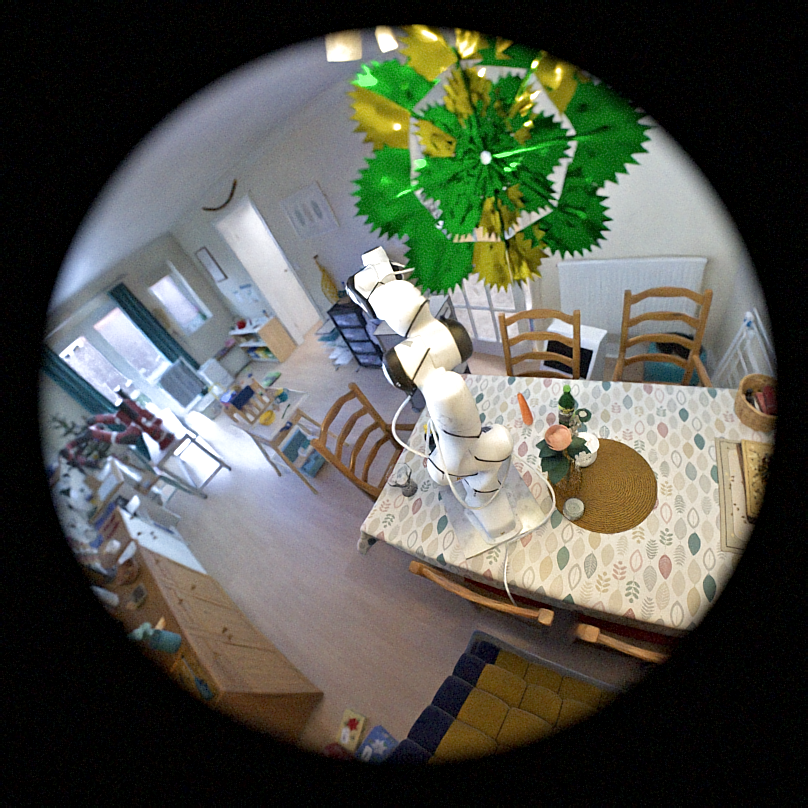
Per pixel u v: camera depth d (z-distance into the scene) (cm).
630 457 97.1
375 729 112.3
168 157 128.3
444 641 139.2
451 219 47.5
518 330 239.3
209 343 464.5
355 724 116.4
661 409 104.1
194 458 352.3
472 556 95.1
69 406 308.3
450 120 38.7
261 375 440.5
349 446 266.5
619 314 193.0
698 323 116.4
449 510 109.7
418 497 119.7
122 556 153.3
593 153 34.6
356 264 284.2
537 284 214.3
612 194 148.1
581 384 127.3
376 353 309.0
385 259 91.5
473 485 88.7
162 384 375.9
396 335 200.3
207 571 221.9
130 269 350.8
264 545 222.5
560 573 82.3
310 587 185.6
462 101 37.5
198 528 261.7
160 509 263.8
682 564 69.4
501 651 81.6
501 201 47.7
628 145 31.3
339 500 228.9
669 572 69.7
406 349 66.0
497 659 79.9
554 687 69.0
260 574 204.7
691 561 68.7
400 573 173.6
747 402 80.7
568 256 189.2
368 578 177.8
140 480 280.4
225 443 347.7
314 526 219.7
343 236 264.7
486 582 95.8
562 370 173.0
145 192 157.5
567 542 87.8
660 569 71.3
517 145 39.8
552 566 84.6
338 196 233.9
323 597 177.9
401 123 37.0
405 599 161.5
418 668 133.5
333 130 190.4
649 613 65.2
